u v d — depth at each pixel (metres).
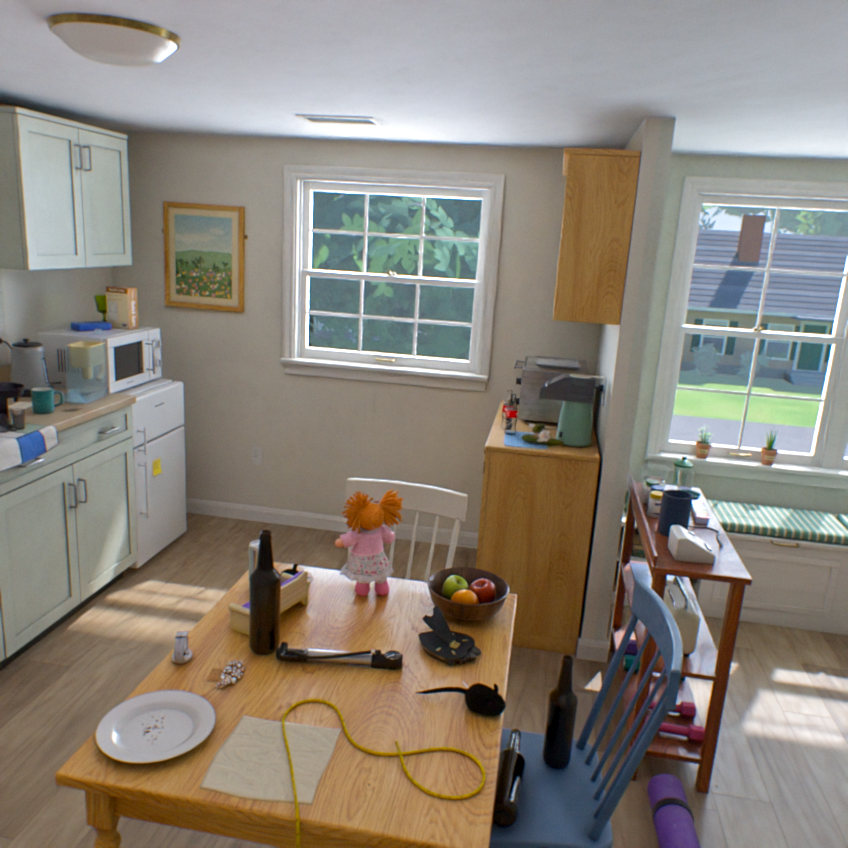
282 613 1.841
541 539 3.029
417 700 1.529
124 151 3.576
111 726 1.374
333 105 2.740
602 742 2.591
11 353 3.175
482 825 1.214
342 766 1.328
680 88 2.108
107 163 3.465
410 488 2.394
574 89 2.205
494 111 2.660
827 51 1.651
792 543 3.368
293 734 1.403
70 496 2.972
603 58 1.823
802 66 1.791
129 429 3.353
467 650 1.690
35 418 2.861
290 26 1.705
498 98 2.413
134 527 3.475
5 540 2.629
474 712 1.499
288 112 2.971
